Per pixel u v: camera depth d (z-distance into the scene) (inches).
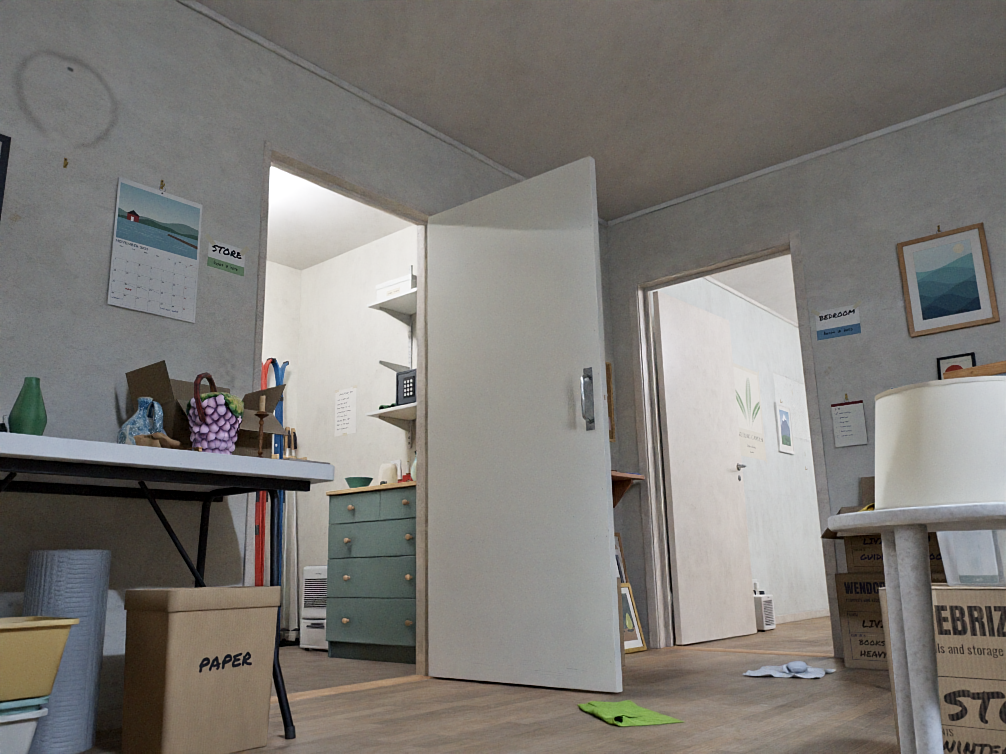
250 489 96.07
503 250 137.50
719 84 143.13
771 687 115.70
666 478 184.61
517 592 124.20
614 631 113.09
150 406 89.38
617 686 111.50
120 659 97.02
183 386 106.21
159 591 79.53
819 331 161.25
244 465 85.82
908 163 155.26
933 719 39.97
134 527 100.84
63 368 97.57
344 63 135.00
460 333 140.60
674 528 181.38
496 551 128.00
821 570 268.46
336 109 138.15
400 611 156.28
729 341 217.08
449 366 140.95
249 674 83.01
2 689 67.41
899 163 156.35
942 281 147.40
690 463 191.31
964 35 131.12
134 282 105.71
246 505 112.91
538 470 125.49
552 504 122.83
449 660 130.32
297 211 189.98
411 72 137.82
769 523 243.52
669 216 188.40
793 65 138.10
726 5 122.90
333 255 216.88
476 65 136.28
